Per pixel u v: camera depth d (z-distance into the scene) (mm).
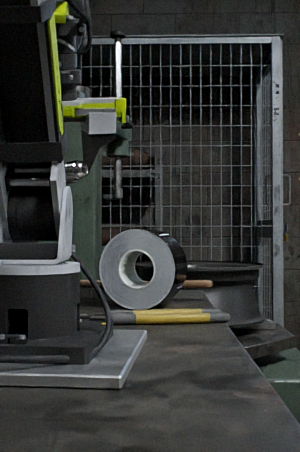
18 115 529
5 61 498
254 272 1644
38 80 509
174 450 313
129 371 484
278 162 2697
